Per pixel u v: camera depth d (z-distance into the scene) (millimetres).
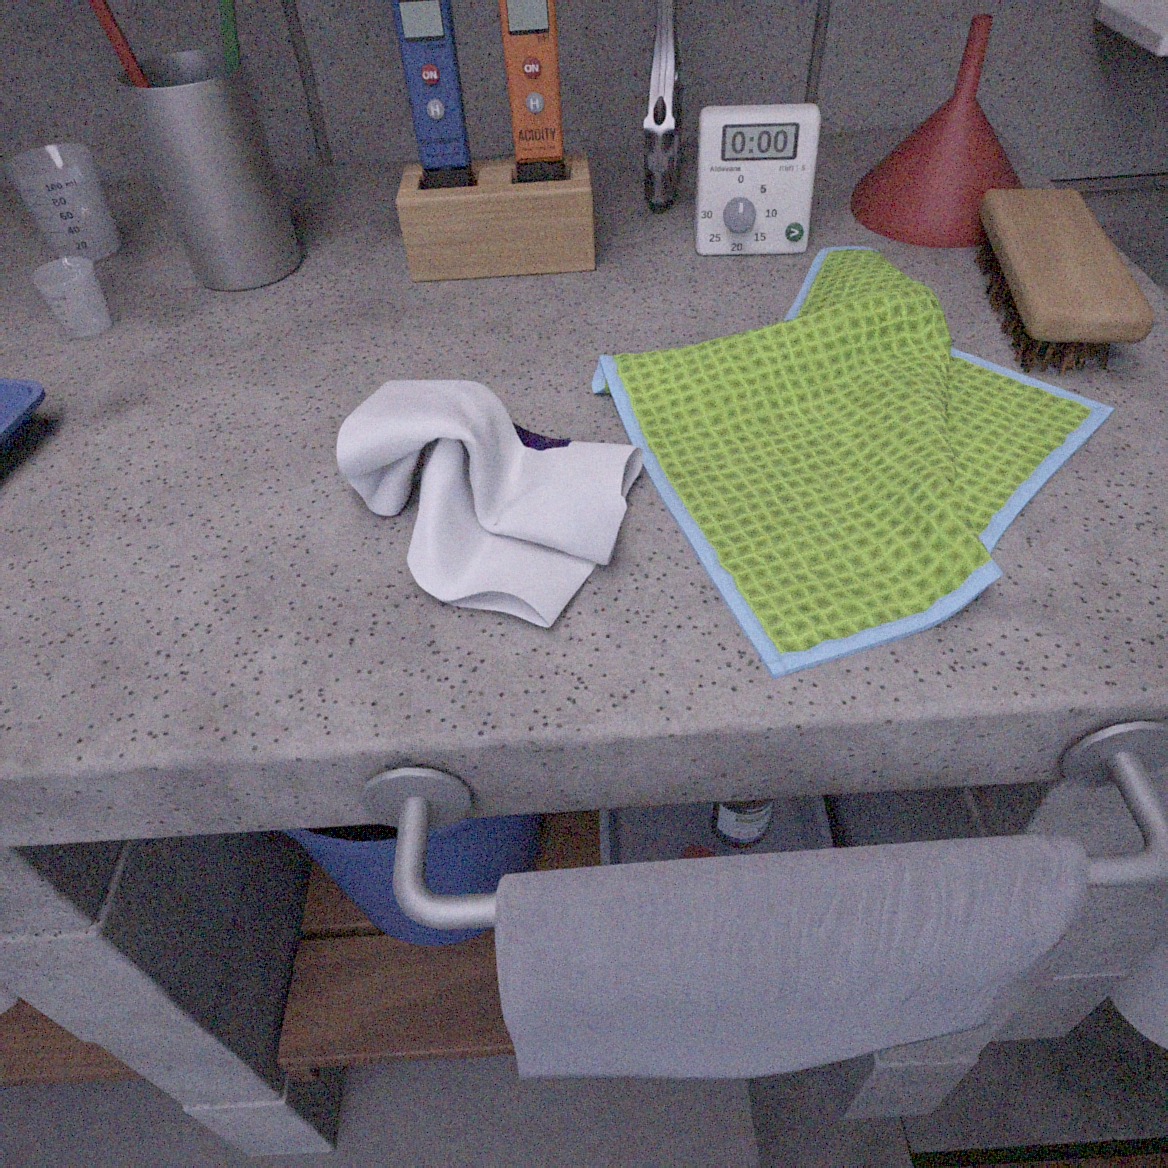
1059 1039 1027
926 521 376
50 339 559
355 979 862
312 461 457
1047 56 714
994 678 341
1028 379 472
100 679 361
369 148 742
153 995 630
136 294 596
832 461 431
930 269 568
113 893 576
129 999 633
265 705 348
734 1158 962
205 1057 742
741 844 924
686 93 722
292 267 603
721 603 374
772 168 559
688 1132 982
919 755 351
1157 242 781
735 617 366
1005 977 337
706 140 553
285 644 370
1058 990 913
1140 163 779
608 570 391
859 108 736
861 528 396
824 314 471
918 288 483
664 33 582
